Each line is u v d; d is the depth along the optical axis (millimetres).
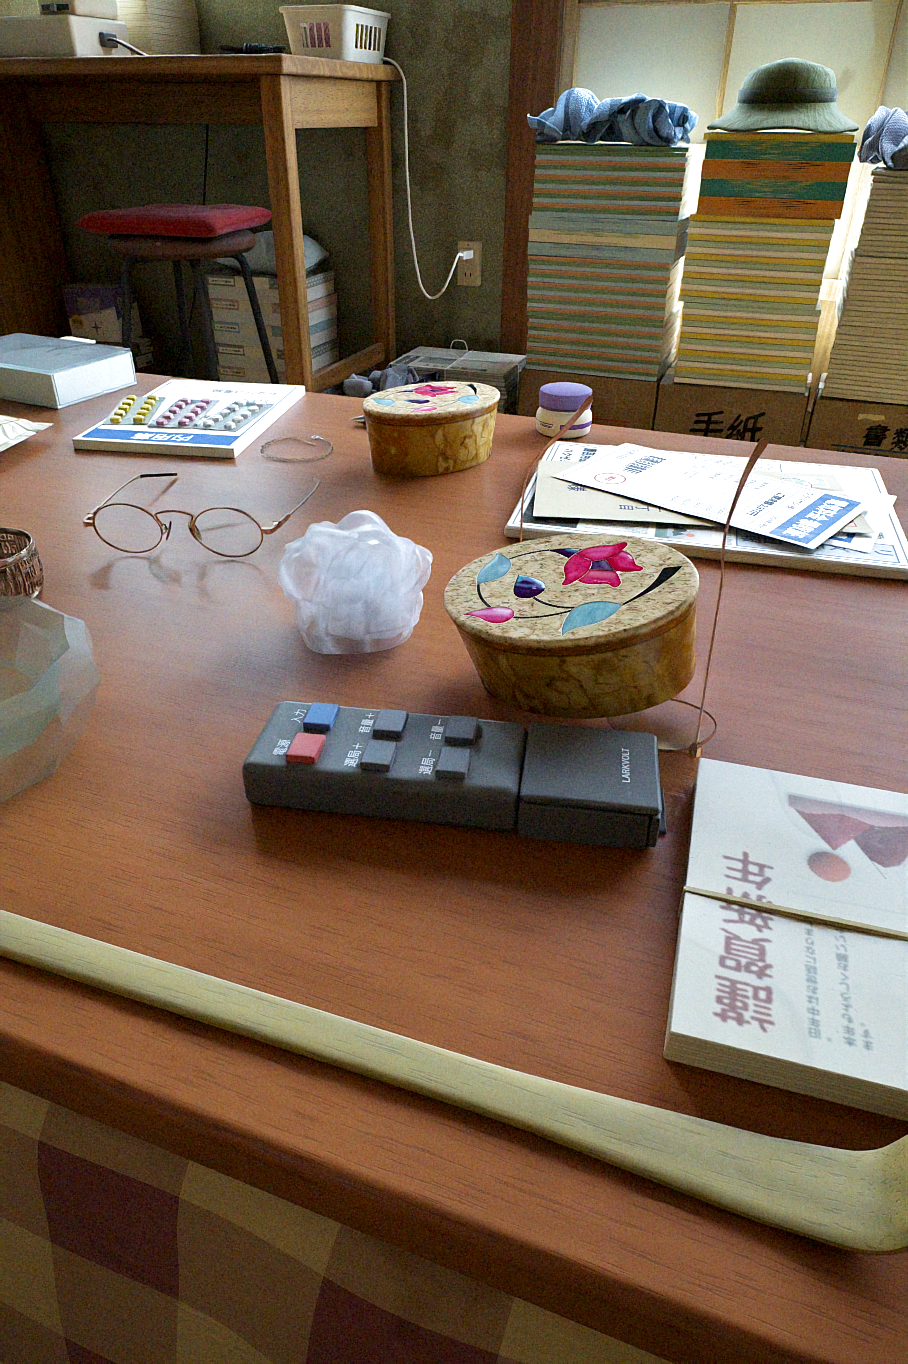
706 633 520
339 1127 266
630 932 330
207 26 2044
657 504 653
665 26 1777
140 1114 276
